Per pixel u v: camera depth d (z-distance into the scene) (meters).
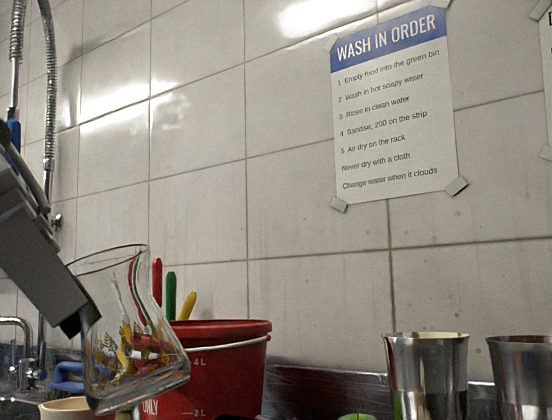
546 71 0.741
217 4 1.178
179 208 1.188
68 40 1.566
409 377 0.626
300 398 0.920
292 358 0.958
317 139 0.973
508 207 0.755
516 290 0.737
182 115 1.214
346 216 0.918
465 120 0.806
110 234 1.339
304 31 1.017
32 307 1.540
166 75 1.265
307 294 0.952
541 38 0.749
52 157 1.506
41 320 1.419
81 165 1.455
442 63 0.838
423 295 0.819
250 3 1.115
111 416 0.862
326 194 0.949
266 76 1.066
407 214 0.849
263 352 0.835
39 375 1.329
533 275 0.726
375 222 0.883
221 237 1.099
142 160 1.289
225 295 1.075
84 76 1.491
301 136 0.996
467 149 0.800
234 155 1.099
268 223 1.025
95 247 1.374
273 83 1.053
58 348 1.405
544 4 0.750
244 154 1.082
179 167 1.202
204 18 1.201
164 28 1.288
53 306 0.297
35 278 0.296
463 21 0.824
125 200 1.315
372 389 0.838
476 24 0.811
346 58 0.950
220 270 1.091
